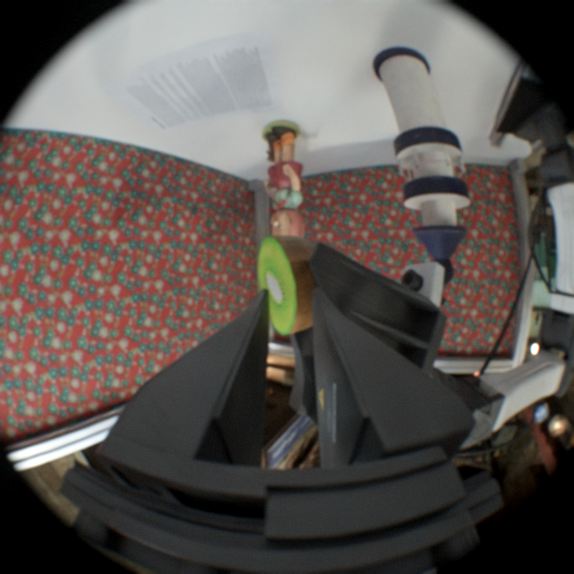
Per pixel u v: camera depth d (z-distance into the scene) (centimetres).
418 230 23.5
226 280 73.2
